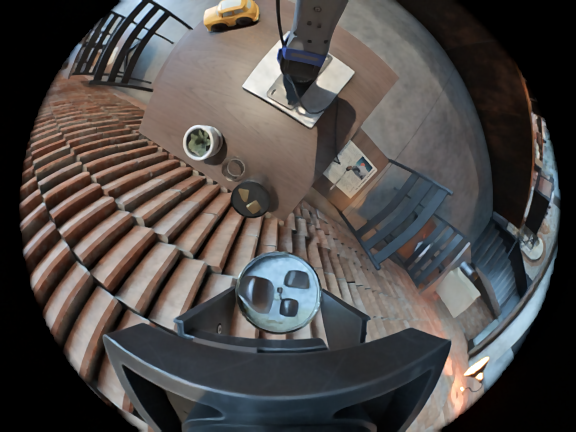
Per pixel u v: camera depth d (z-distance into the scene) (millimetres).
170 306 192
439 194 417
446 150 1030
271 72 277
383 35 576
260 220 604
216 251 365
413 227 480
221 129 351
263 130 360
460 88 658
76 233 108
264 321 92
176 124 329
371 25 537
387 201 1289
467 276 664
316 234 839
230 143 371
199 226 393
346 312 63
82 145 174
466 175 1145
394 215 1365
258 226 564
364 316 50
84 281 82
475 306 1883
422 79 732
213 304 65
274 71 276
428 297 950
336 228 1206
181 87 279
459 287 630
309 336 301
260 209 324
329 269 638
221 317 73
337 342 64
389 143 1043
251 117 343
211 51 239
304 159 399
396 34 539
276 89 291
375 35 591
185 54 228
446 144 1000
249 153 386
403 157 1094
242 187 301
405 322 612
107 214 209
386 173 1164
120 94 576
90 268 118
